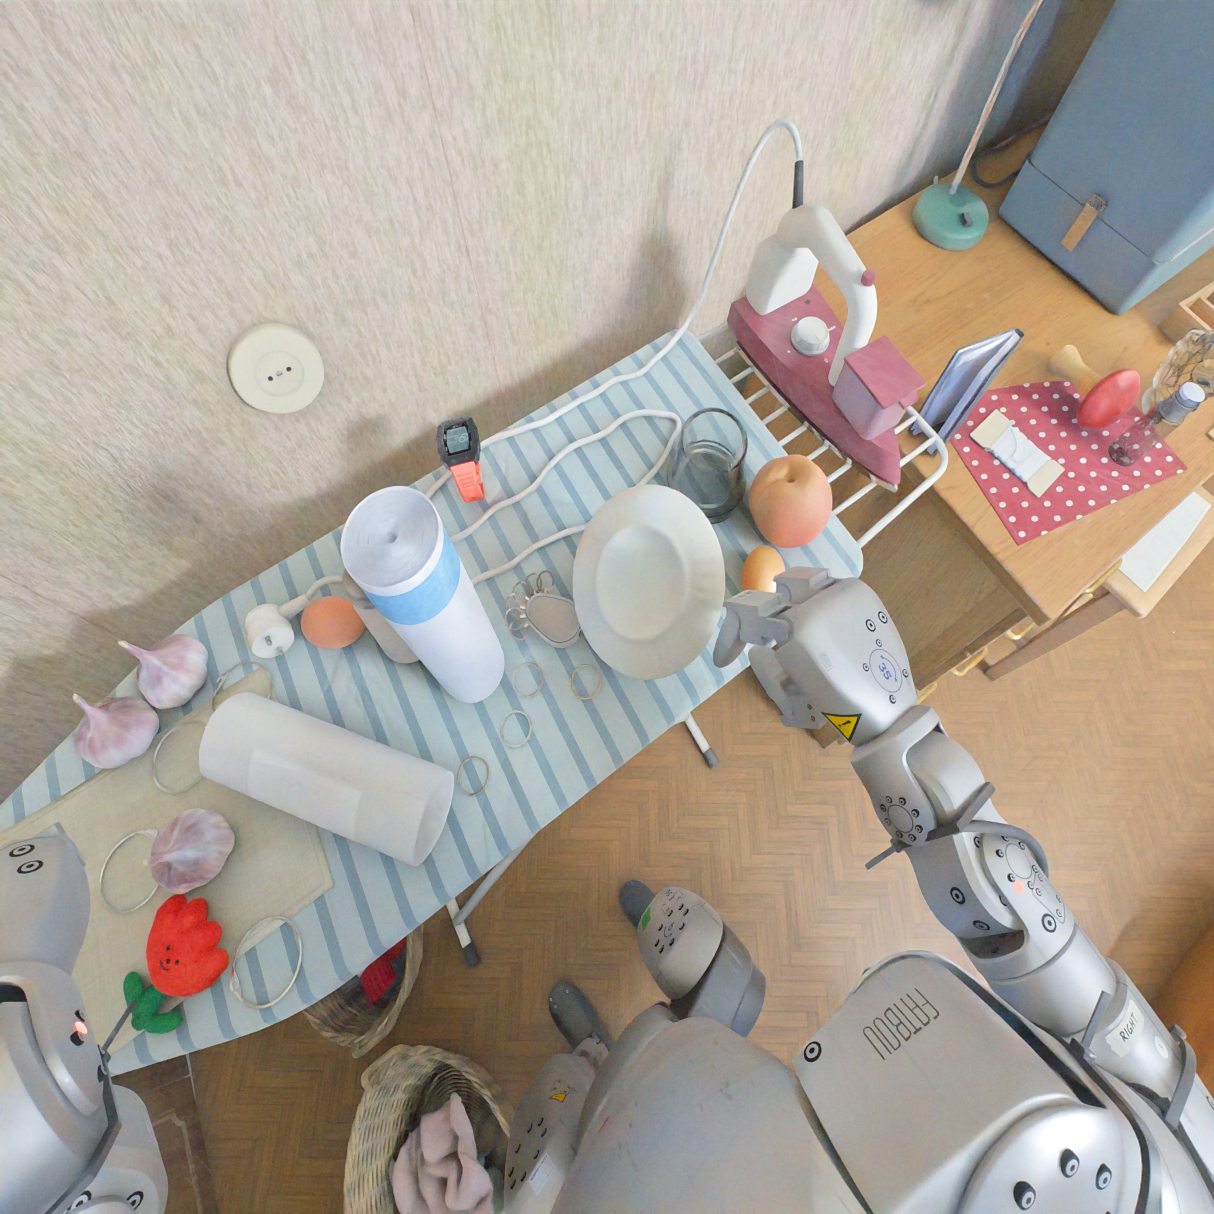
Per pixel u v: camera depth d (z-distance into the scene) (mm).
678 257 740
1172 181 697
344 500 692
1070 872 1250
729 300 867
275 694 512
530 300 649
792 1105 203
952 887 312
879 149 828
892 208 897
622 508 485
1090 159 757
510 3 443
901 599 872
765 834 1283
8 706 614
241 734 438
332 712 505
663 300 780
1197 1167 246
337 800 423
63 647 603
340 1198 1057
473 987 1178
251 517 630
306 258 482
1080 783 1319
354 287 523
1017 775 1326
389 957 1139
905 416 747
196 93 375
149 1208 206
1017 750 1347
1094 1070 213
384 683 515
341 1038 1004
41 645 587
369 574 324
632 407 628
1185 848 1267
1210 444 728
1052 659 1428
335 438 623
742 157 687
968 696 1395
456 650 412
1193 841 1272
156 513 561
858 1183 180
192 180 404
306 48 392
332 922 445
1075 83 739
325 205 464
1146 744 1350
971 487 707
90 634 612
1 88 327
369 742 455
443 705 507
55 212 375
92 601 586
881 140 817
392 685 514
